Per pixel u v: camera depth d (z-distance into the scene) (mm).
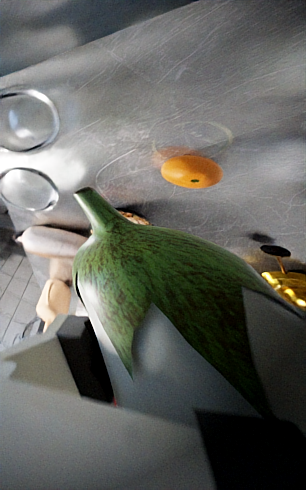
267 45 154
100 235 64
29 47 449
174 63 186
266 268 235
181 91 193
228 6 154
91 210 68
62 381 52
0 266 1692
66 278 468
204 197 230
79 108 251
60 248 331
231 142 194
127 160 254
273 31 149
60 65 237
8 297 1382
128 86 213
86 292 53
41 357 54
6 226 1524
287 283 211
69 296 450
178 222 261
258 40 155
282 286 213
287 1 140
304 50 146
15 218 448
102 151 265
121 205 292
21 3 266
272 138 178
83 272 56
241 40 159
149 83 203
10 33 353
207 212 237
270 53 155
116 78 215
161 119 213
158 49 186
